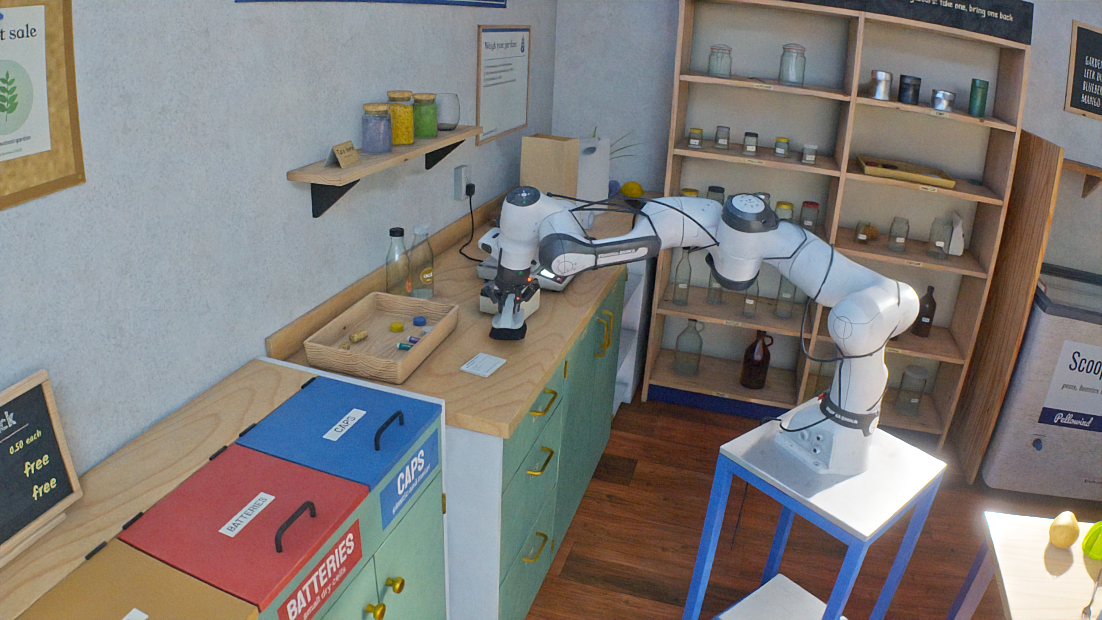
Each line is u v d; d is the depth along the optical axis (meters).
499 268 1.606
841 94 2.530
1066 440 2.295
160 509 1.016
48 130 0.924
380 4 1.770
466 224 2.518
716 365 3.384
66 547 0.903
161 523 0.986
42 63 0.884
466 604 1.650
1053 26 2.379
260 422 1.271
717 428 3.079
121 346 1.152
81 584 0.840
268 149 1.463
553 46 3.202
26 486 0.894
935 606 2.005
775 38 2.859
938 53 2.621
